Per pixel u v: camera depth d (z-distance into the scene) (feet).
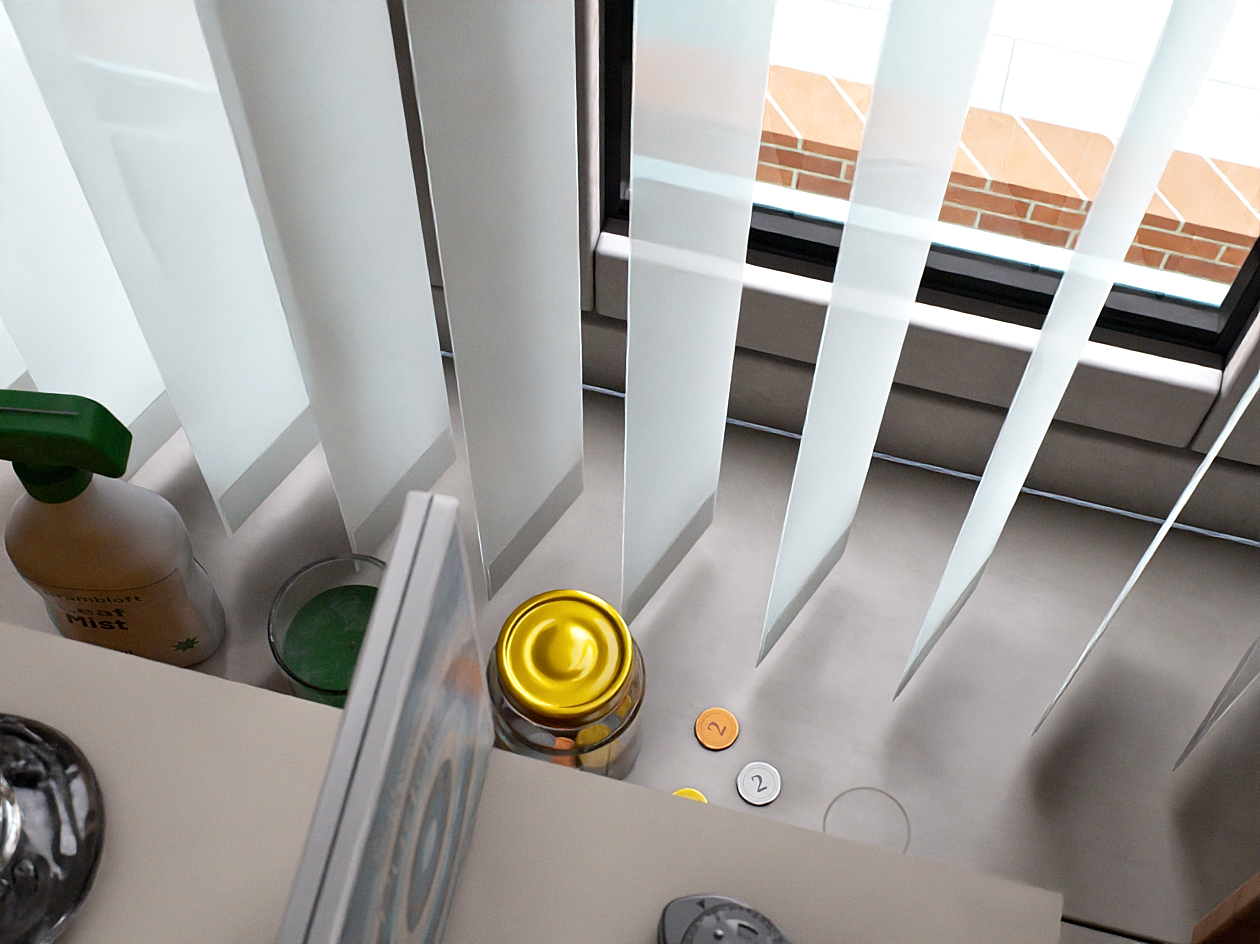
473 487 2.996
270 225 2.472
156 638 3.264
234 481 3.352
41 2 2.211
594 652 3.020
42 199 2.818
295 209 2.504
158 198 2.647
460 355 2.640
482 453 2.942
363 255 2.747
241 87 2.232
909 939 2.045
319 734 2.145
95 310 3.105
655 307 2.479
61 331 3.056
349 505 3.234
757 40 2.233
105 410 2.752
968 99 2.268
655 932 2.045
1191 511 3.521
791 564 3.060
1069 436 3.400
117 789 2.111
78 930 2.036
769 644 3.320
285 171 2.427
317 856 1.447
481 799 2.112
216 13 2.107
